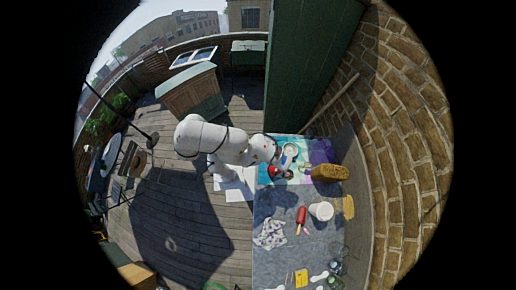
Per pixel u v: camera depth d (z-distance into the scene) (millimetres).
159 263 633
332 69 564
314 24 323
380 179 308
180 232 956
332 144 656
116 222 664
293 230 434
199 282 644
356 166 438
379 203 283
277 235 415
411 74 117
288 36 415
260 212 469
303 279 289
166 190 1177
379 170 320
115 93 1176
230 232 1054
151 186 1157
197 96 1214
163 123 1686
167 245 821
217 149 246
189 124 203
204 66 1050
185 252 837
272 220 441
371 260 185
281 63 585
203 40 1399
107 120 1106
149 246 722
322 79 658
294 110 1007
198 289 575
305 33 383
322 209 370
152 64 1349
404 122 198
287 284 290
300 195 512
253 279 304
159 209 1035
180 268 694
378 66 254
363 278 155
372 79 314
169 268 643
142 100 2080
